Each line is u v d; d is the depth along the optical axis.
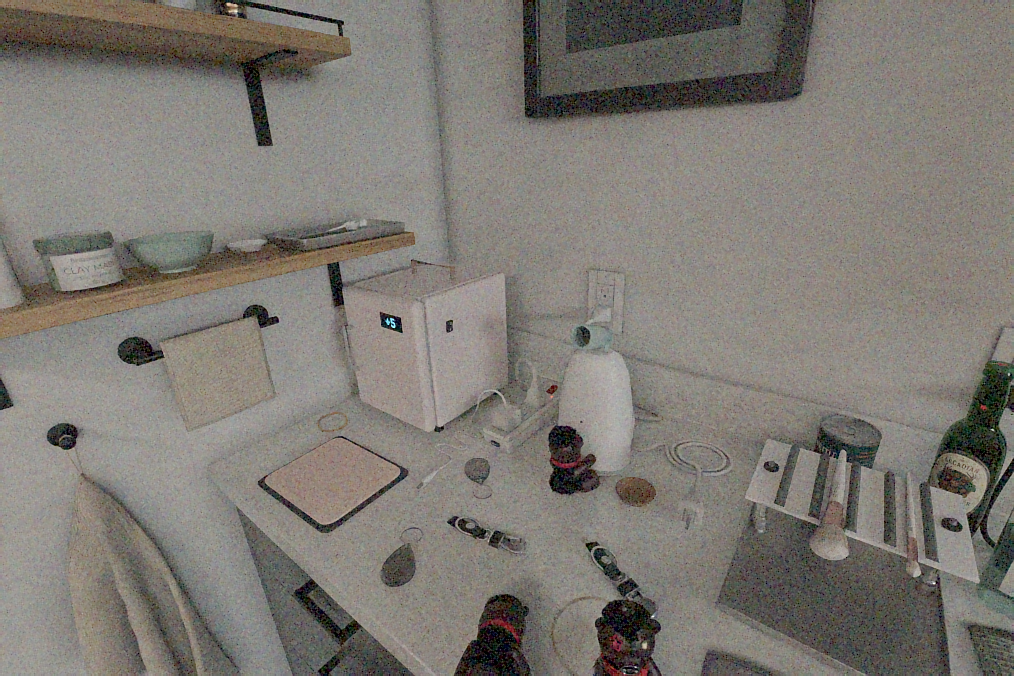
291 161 0.728
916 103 0.508
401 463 0.710
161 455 0.661
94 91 0.526
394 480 0.666
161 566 0.651
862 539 0.432
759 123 0.609
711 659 0.412
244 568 0.799
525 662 0.394
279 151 0.710
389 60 0.830
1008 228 0.492
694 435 0.753
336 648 0.658
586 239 0.823
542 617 0.464
